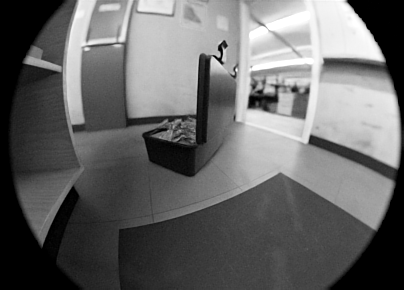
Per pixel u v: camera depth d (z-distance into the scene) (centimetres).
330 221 18.9
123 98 103.7
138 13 82.2
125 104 111.1
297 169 48.8
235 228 23.9
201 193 36.4
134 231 20.7
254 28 264.6
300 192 33.4
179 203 31.8
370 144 36.1
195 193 36.3
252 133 111.6
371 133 35.1
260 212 28.0
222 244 20.0
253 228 23.4
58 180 16.7
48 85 13.8
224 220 26.3
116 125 108.3
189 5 100.5
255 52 445.6
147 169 47.3
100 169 42.0
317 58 62.7
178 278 12.6
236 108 176.3
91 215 21.0
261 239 20.2
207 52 135.9
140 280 10.7
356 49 29.9
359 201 20.0
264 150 71.8
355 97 43.6
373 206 13.9
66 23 9.9
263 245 18.7
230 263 15.7
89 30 59.0
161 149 45.3
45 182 13.9
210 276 13.3
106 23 65.2
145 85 118.7
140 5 77.6
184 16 105.1
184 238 21.2
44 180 14.3
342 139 57.7
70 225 15.2
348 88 47.2
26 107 10.5
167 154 44.6
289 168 50.2
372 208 13.6
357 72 36.8
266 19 207.6
